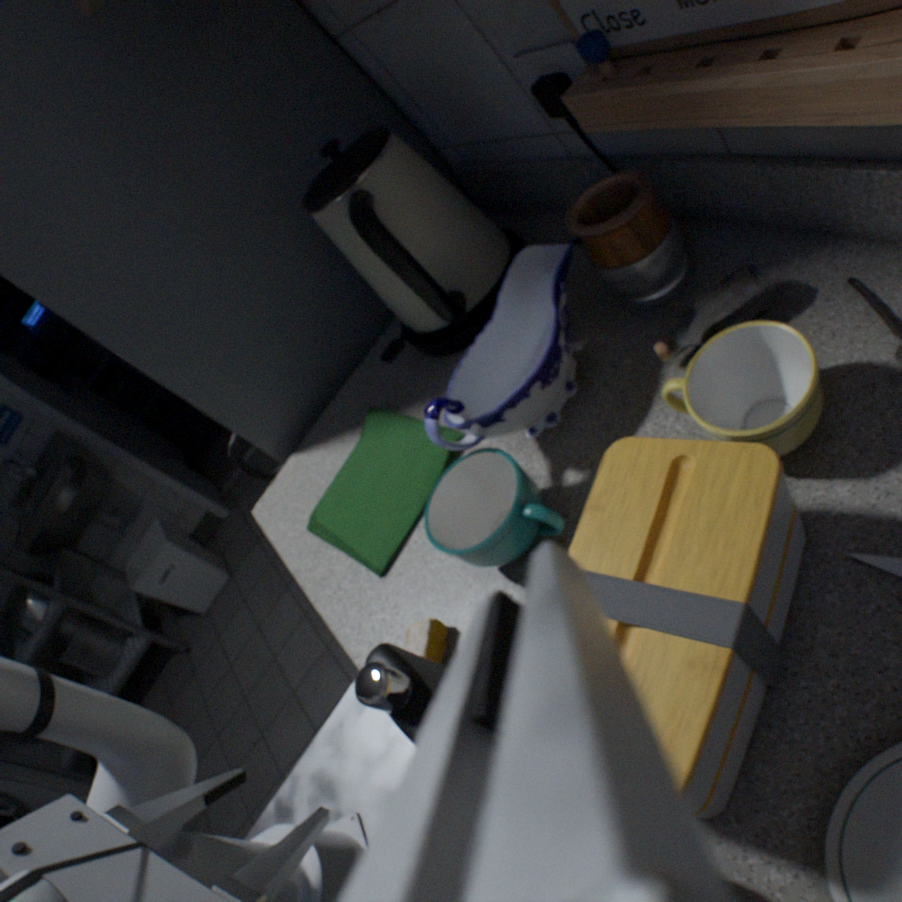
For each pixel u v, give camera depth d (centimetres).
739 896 26.1
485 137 67.5
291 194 69.6
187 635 256.0
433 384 67.0
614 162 54.5
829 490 34.3
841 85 27.0
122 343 65.2
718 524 28.3
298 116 66.3
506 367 54.1
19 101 50.2
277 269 72.2
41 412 223.6
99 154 56.4
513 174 68.5
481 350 53.2
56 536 214.4
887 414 33.7
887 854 22.6
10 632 232.5
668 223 46.8
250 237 69.0
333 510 65.6
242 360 73.9
